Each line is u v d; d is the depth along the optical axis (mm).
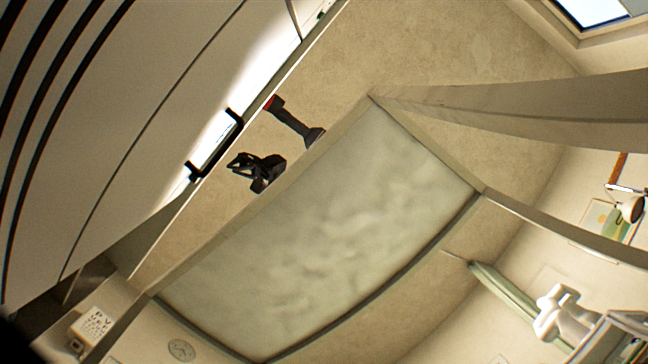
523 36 2719
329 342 1476
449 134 2320
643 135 78
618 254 232
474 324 1457
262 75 508
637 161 1555
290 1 365
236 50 289
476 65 2540
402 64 2422
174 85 202
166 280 419
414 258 602
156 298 390
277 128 2091
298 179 627
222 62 271
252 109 609
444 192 677
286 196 607
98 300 760
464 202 676
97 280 271
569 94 130
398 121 688
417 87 394
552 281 1345
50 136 76
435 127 2318
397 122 709
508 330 1179
